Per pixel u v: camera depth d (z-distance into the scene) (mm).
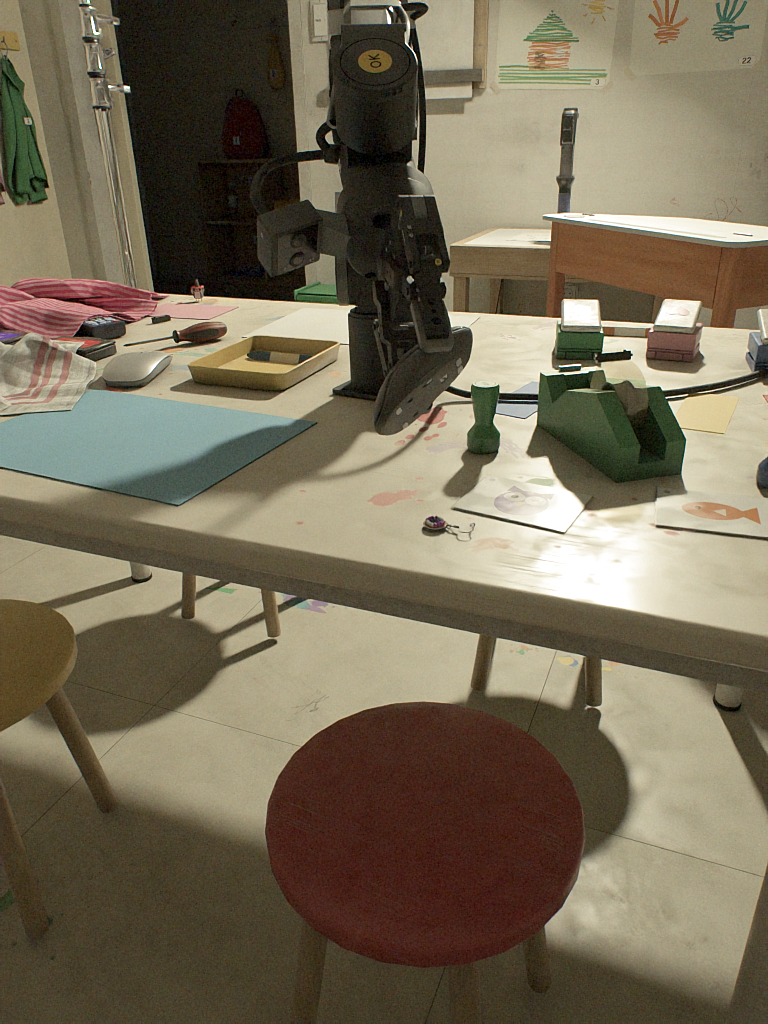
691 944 913
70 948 924
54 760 1204
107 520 596
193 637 1492
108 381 896
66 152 3211
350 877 619
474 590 497
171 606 1592
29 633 934
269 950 917
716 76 2288
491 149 2599
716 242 1385
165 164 4885
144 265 3455
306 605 1585
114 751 1219
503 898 600
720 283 1423
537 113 2503
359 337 826
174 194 4948
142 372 901
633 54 2341
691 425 747
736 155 2350
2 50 2983
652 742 1214
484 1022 838
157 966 902
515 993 866
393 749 747
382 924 584
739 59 2251
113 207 2007
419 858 634
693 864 1012
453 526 561
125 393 877
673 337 946
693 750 1196
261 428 763
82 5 1817
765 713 1269
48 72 3092
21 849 892
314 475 659
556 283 1891
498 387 675
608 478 641
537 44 2423
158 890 993
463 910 591
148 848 1051
